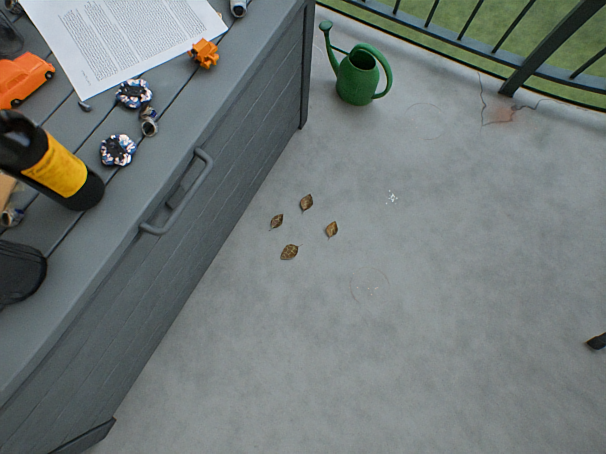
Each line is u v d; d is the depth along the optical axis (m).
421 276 1.042
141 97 0.585
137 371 0.903
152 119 0.567
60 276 0.503
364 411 0.930
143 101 0.586
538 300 1.021
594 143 1.180
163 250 0.703
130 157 0.555
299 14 0.709
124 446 0.908
